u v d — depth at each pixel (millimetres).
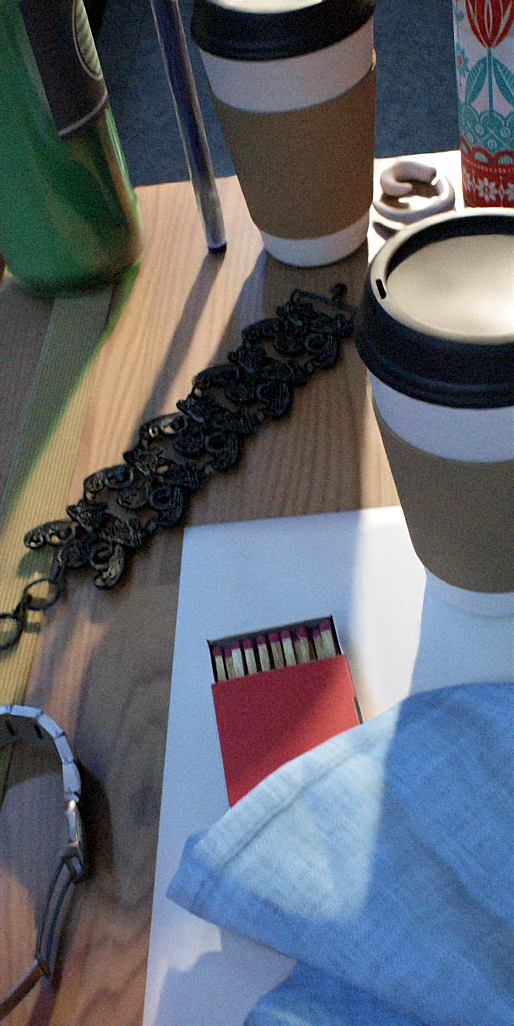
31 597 399
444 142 2178
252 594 391
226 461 427
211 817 340
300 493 417
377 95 2319
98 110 467
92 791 352
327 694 347
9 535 425
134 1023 305
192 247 523
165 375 470
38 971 309
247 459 432
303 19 418
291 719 343
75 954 320
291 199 470
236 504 418
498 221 322
